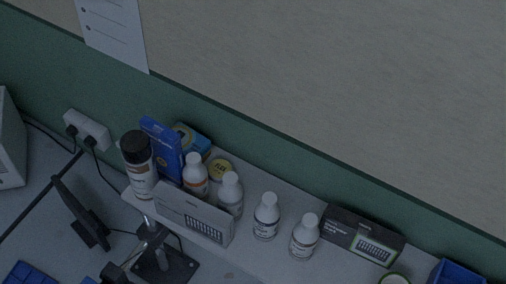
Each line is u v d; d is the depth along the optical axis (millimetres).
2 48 1519
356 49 757
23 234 1534
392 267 1023
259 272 1010
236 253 1035
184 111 1173
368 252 1006
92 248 1519
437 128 779
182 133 1149
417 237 1028
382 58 741
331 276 1009
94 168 1704
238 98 1019
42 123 1812
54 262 1482
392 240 954
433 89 728
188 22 928
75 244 1524
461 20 618
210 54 963
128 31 1054
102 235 1392
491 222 863
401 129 827
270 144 1077
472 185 825
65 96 1502
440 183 868
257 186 1138
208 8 870
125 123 1399
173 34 980
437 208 923
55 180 1437
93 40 1162
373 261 1023
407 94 765
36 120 1828
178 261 1493
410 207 967
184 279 1458
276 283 996
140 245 1242
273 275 1007
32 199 1616
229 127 1116
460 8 606
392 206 998
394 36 699
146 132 1025
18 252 1494
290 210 1102
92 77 1307
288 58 855
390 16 678
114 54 1156
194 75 1044
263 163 1149
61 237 1536
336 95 856
